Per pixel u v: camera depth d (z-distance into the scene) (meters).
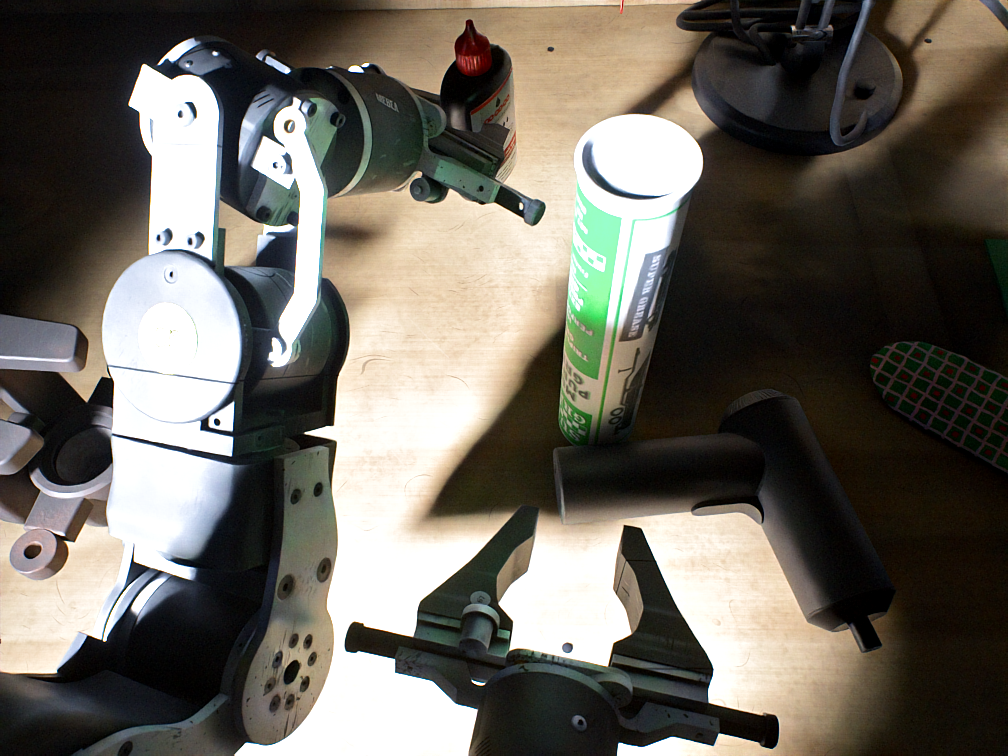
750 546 0.490
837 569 0.432
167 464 0.316
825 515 0.445
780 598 0.473
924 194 0.629
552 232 0.623
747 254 0.605
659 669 0.335
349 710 0.450
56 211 0.651
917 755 0.429
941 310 0.573
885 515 0.497
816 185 0.638
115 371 0.309
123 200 0.655
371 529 0.503
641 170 0.329
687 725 0.324
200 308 0.293
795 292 0.586
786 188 0.638
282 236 0.363
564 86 0.708
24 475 0.480
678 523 0.499
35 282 0.614
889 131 0.666
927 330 0.565
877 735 0.435
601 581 0.482
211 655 0.322
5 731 0.238
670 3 0.765
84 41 0.760
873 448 0.521
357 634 0.346
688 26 0.719
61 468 0.495
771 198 0.633
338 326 0.358
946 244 0.604
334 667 0.462
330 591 0.484
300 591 0.336
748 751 0.433
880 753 0.430
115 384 0.315
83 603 0.486
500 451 0.528
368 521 0.506
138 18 0.776
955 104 0.679
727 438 0.479
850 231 0.612
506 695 0.308
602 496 0.466
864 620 0.435
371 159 0.360
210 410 0.296
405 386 0.556
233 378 0.291
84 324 0.592
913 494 0.504
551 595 0.479
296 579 0.332
